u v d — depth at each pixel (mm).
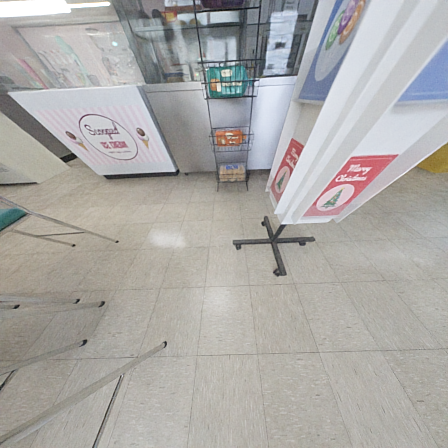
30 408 423
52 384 457
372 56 140
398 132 192
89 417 406
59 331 561
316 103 193
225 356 488
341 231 885
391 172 236
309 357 478
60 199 1314
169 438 376
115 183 1512
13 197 1378
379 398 410
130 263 777
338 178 252
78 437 383
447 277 653
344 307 581
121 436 381
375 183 262
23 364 367
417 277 658
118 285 689
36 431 393
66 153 2058
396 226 896
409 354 474
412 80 124
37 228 1025
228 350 499
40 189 1481
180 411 408
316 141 216
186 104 984
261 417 394
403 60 128
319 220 411
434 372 442
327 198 295
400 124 183
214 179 1486
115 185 1478
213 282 680
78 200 1287
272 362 473
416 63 119
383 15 120
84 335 548
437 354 471
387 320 544
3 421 407
